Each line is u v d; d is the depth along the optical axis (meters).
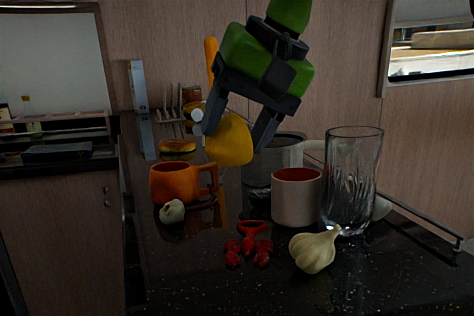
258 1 1.876
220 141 0.486
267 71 0.356
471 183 2.600
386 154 2.367
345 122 2.223
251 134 0.517
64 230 1.568
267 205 0.772
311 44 2.009
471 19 2.110
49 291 1.661
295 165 0.855
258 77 0.435
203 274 0.553
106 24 1.776
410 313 0.468
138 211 0.775
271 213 0.692
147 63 1.875
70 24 1.739
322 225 0.677
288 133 0.923
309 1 0.403
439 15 2.080
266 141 0.491
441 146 2.431
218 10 1.853
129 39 1.819
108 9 1.756
